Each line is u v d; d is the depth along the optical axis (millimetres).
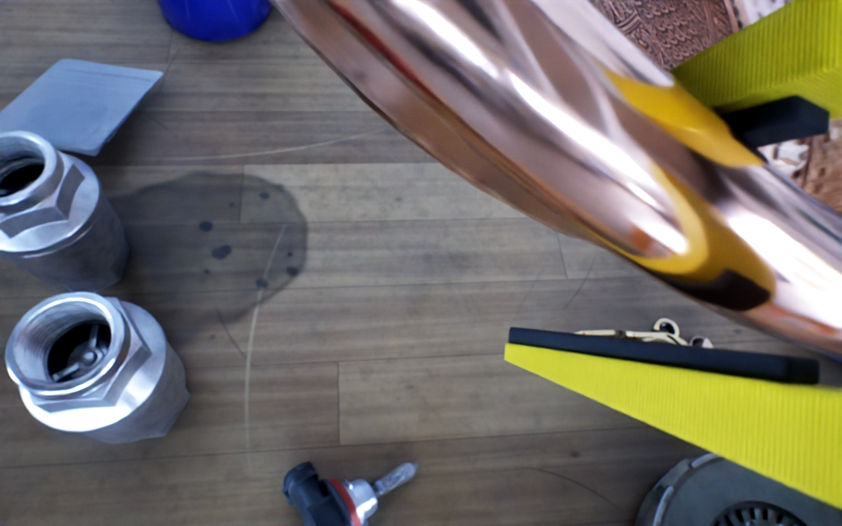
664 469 291
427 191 360
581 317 328
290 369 299
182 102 377
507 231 351
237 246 330
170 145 360
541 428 295
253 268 325
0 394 281
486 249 344
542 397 303
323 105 386
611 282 340
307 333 309
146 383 225
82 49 392
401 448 285
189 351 299
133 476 269
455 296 327
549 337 62
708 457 265
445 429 291
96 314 224
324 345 307
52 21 402
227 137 367
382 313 318
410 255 337
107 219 279
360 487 257
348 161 366
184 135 365
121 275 313
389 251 337
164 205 339
